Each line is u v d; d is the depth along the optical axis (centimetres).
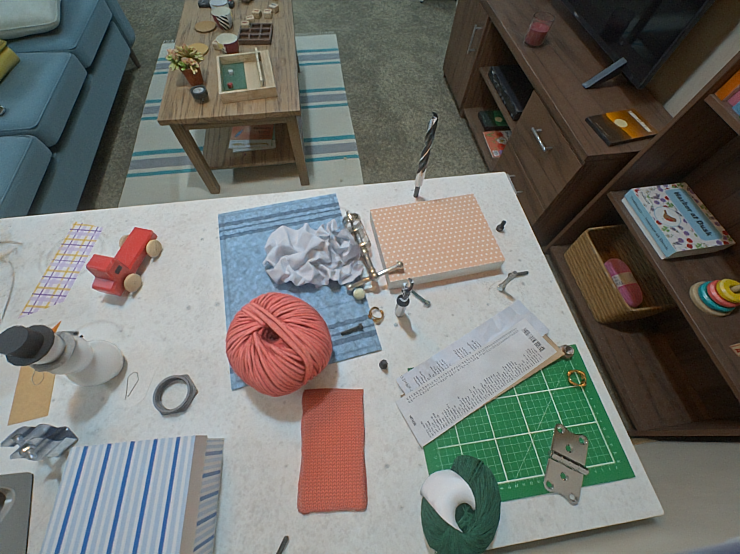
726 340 84.8
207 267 53.1
